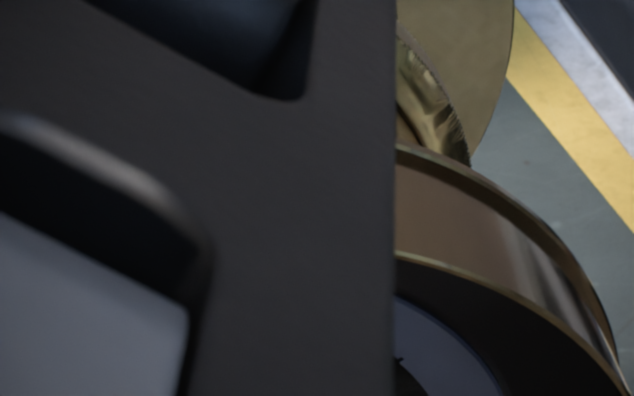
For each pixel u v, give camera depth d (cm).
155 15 7.7
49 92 5.5
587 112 42.1
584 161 43.9
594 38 40.0
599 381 14.7
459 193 13.3
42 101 5.4
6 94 5.3
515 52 40.5
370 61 7.3
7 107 5.3
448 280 13.7
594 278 48.7
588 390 14.7
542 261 13.6
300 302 5.3
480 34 22.1
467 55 22.3
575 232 46.8
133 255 5.5
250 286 5.2
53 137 5.3
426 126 17.6
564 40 40.0
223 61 7.8
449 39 22.1
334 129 6.5
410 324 13.9
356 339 5.3
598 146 43.3
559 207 45.9
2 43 5.6
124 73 5.9
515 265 12.9
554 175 44.6
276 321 5.1
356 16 7.7
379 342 5.4
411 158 13.3
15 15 5.8
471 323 14.1
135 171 5.4
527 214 13.9
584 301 14.1
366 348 5.3
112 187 5.4
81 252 5.5
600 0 41.2
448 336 14.1
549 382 14.7
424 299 13.8
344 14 7.6
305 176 6.0
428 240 12.4
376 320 5.5
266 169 5.9
